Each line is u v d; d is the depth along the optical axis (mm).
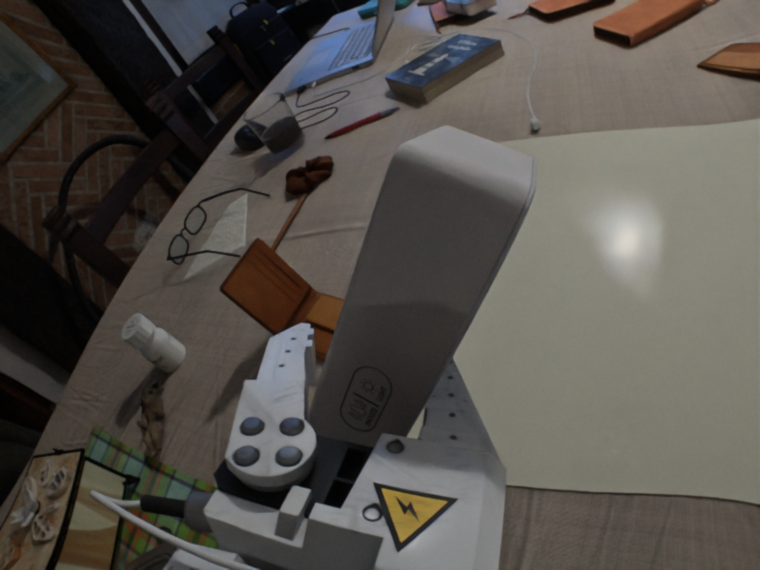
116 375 568
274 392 113
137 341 464
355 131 683
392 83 705
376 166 588
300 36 2387
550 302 346
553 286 354
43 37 1270
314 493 92
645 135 407
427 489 88
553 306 343
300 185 616
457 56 650
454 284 105
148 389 492
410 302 112
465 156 103
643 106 437
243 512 86
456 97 620
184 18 1802
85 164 1486
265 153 790
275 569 80
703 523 199
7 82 1173
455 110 596
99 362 615
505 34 707
